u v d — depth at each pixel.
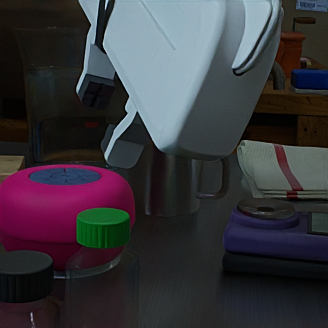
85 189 0.405
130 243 0.474
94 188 0.408
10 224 0.403
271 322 0.364
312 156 0.693
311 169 0.673
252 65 0.285
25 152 0.737
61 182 0.417
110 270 0.426
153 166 0.524
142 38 0.337
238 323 0.362
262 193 0.597
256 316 0.371
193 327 0.356
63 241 0.396
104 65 0.424
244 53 0.284
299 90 1.289
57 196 0.397
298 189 0.598
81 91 0.421
